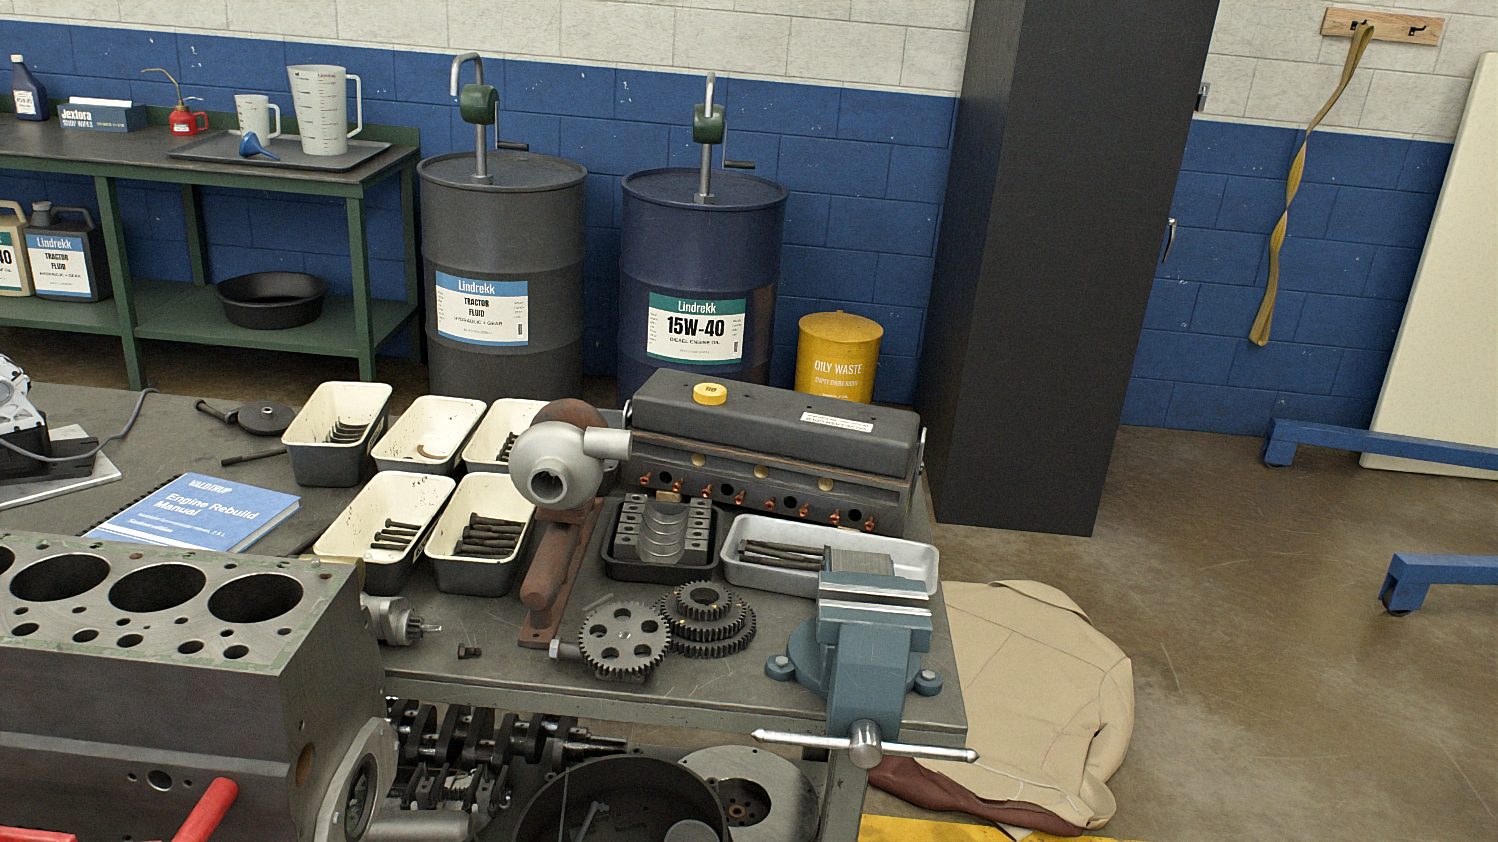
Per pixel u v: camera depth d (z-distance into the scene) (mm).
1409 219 3923
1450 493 3973
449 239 3580
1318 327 4112
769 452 1700
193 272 4238
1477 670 2957
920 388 4153
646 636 1353
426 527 1537
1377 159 3843
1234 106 3799
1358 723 2711
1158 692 2769
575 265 3770
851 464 1669
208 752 1040
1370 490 3946
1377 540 3600
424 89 3947
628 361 3808
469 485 1663
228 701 1011
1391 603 3145
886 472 1658
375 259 4230
